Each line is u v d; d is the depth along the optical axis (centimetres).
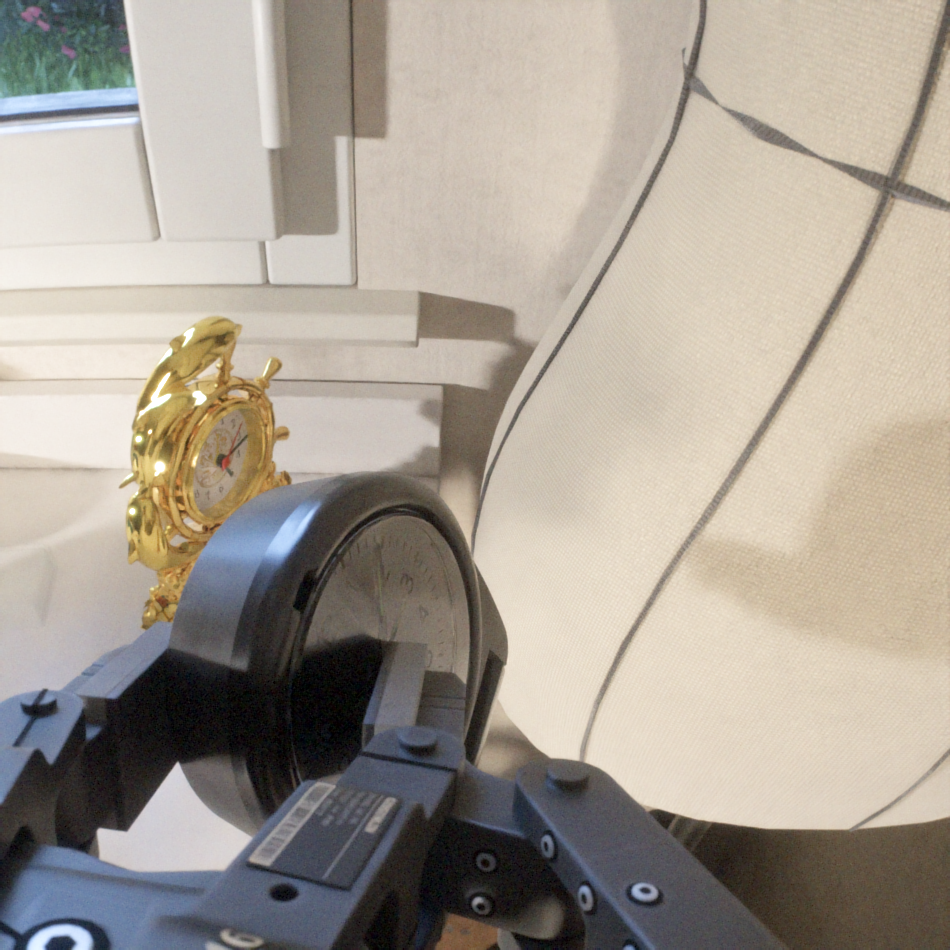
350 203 41.3
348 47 35.3
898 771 29.4
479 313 46.2
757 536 23.5
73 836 10.6
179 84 34.7
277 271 44.2
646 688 29.1
